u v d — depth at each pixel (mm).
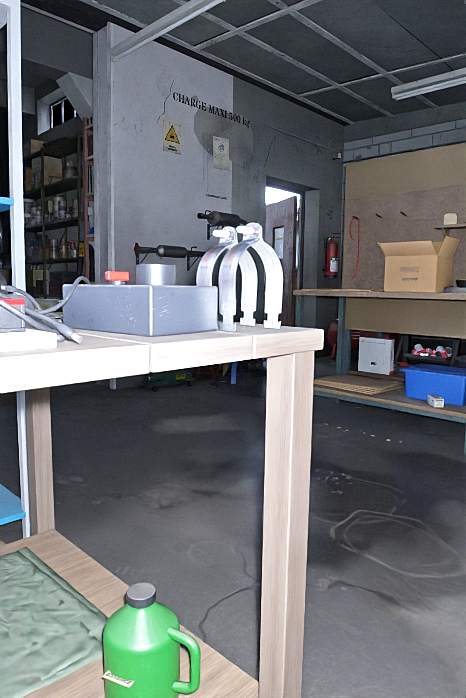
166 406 3572
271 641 755
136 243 4014
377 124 5851
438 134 5383
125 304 592
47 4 3561
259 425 3116
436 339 5577
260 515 1877
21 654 887
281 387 705
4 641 921
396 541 1690
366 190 3527
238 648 1172
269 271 707
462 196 3048
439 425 3166
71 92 5312
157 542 1664
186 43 4109
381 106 5429
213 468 2362
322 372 5129
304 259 6161
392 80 4636
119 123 3931
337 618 1285
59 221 6068
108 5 3557
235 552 1609
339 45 3982
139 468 2344
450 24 3554
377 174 3458
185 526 1781
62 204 6087
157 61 4128
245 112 4923
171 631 769
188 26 3836
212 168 4681
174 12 3167
